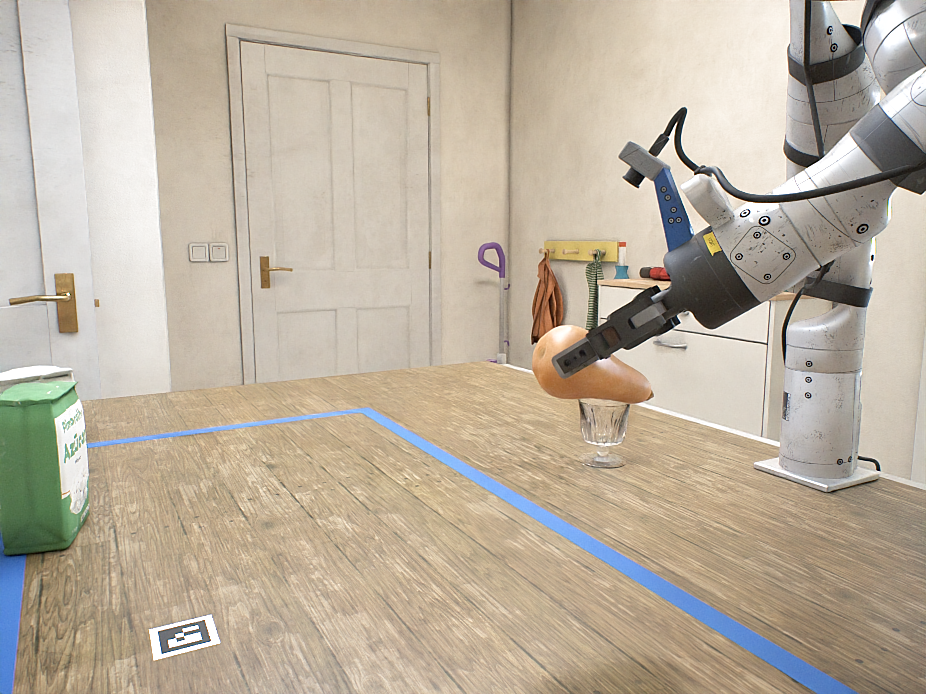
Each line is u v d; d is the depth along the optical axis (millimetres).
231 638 582
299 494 904
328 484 940
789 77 783
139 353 2007
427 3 3529
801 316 2184
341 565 709
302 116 3317
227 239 3224
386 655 558
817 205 510
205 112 3112
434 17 3556
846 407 925
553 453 1074
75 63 1846
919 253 2021
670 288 561
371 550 743
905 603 640
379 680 527
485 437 1159
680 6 2730
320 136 3369
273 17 3195
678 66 2758
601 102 3168
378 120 3494
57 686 523
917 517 835
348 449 1094
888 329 2112
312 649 566
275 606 632
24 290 1765
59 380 873
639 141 2973
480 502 876
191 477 969
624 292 2699
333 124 3387
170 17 3001
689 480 956
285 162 3307
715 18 2588
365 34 3402
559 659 553
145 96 1931
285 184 3320
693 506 864
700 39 2655
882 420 2148
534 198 3682
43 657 559
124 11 1883
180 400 1422
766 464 996
